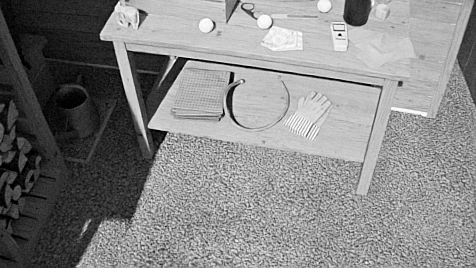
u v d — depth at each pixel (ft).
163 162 8.522
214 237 7.681
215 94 8.158
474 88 8.999
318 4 6.558
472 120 8.869
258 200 8.045
